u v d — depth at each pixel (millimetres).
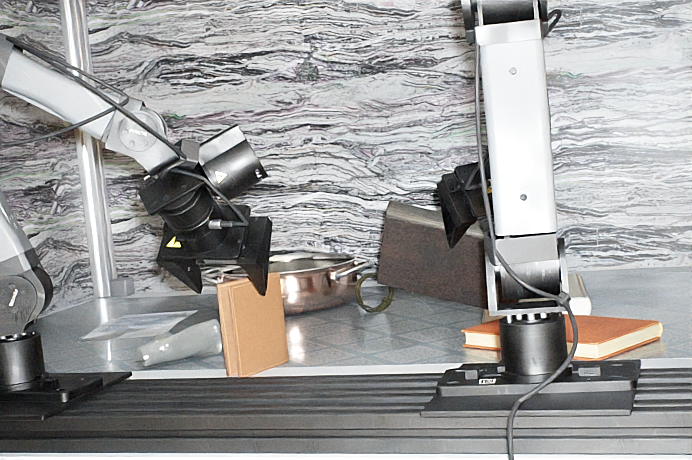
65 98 1194
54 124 2247
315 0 2159
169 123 2290
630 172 2013
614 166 2021
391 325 1687
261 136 2229
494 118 1028
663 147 1990
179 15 2253
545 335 1023
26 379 1218
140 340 1768
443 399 1033
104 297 2342
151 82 2291
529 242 1026
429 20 2094
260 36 2204
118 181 2343
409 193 2148
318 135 2191
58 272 2228
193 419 1090
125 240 2355
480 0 992
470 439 1003
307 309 1863
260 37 2204
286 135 2212
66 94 1193
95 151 2319
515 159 1031
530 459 977
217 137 1221
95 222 2328
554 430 985
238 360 1409
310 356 1513
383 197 2165
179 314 1993
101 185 2340
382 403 1064
